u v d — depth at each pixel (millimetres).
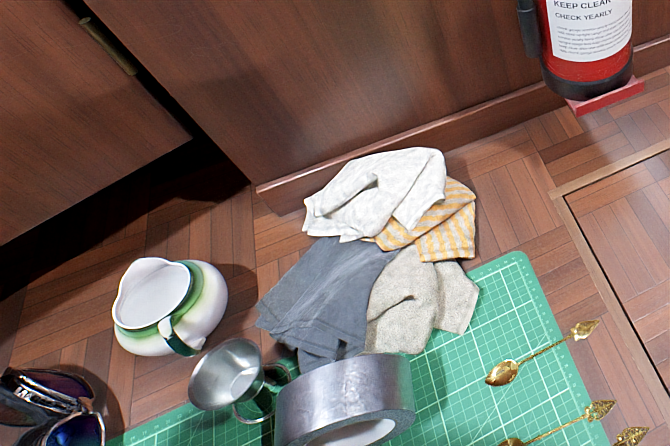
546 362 577
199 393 503
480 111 750
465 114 742
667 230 684
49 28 472
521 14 561
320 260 657
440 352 585
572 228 687
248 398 523
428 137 736
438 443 528
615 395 556
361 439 516
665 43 844
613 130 797
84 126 528
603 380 566
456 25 650
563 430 533
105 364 585
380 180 627
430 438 531
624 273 646
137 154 578
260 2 524
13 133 489
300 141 655
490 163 760
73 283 649
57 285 648
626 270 648
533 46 593
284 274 647
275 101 603
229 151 617
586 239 683
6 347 599
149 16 486
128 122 556
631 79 674
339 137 679
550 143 782
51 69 487
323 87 620
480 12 654
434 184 651
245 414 537
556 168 752
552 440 528
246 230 694
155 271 591
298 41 569
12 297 639
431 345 591
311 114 637
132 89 543
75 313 624
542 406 548
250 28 536
